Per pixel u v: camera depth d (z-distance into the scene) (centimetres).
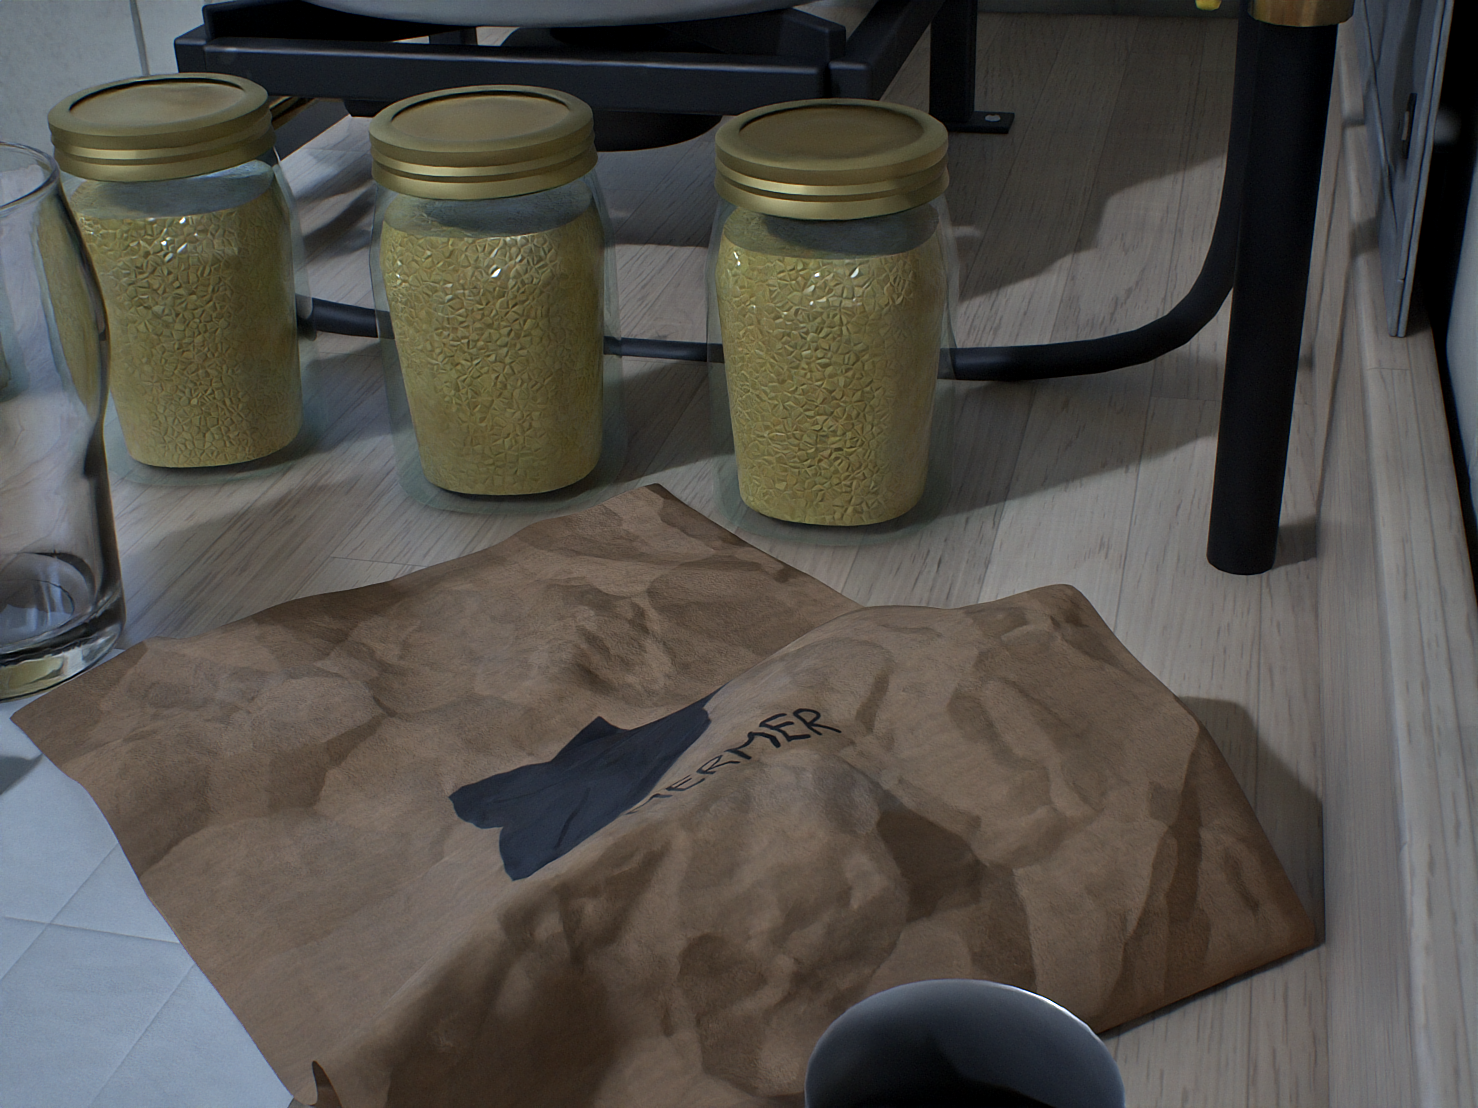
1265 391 57.0
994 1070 33.8
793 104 62.0
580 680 54.0
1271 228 54.6
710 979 40.6
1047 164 96.5
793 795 41.3
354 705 52.4
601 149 88.2
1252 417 57.5
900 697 45.0
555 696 53.3
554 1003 38.9
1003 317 79.0
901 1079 34.0
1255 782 50.5
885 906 40.5
